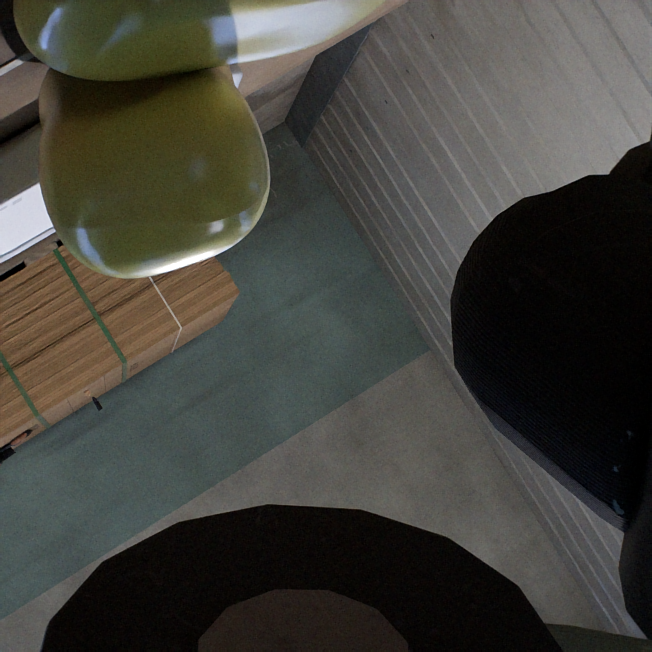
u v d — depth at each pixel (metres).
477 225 5.270
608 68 3.739
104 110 0.349
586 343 0.134
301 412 6.710
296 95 6.396
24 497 6.543
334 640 0.076
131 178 0.341
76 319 5.607
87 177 0.342
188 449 6.640
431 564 0.081
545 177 4.484
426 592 0.079
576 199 0.143
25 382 5.560
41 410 5.563
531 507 6.724
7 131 0.455
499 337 0.141
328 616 0.077
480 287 0.144
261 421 6.687
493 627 0.078
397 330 6.792
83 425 6.600
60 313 5.603
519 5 3.985
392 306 6.800
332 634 0.076
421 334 6.770
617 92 3.767
